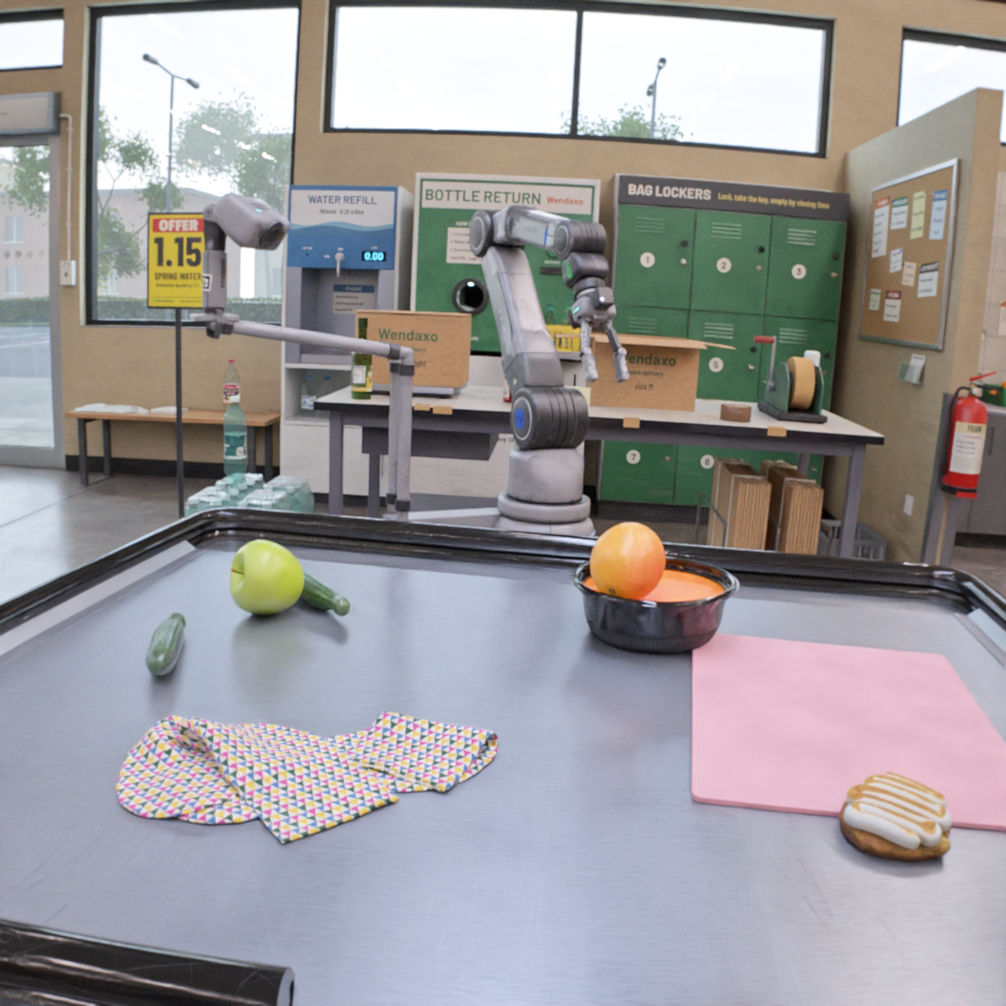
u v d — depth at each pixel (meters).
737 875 0.552
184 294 2.881
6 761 0.624
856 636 0.994
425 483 4.792
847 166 4.979
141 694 0.757
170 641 0.811
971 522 4.886
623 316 4.879
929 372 3.760
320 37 5.040
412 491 4.806
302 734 0.701
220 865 0.533
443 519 1.353
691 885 0.541
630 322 4.881
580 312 1.225
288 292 4.902
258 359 5.500
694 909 0.517
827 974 0.460
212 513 1.267
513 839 0.585
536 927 0.497
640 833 0.598
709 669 0.875
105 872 0.512
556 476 1.352
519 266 1.459
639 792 0.652
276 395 5.545
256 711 0.745
